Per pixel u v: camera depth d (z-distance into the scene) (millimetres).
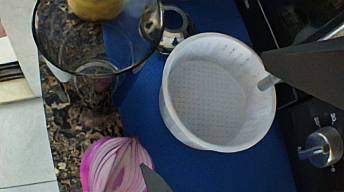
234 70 359
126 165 265
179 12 349
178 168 318
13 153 1081
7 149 1078
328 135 250
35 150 1112
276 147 359
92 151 247
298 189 322
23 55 809
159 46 344
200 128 334
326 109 268
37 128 1142
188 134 274
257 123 319
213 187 322
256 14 354
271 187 340
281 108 343
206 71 359
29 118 1145
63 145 296
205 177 323
